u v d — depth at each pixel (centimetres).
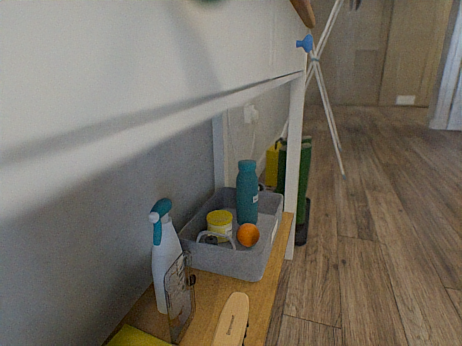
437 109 286.6
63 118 7.2
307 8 51.8
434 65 410.4
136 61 9.8
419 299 83.8
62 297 44.3
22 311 38.2
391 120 339.7
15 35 6.0
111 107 8.8
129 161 56.9
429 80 418.4
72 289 46.0
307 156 105.1
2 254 35.1
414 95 430.7
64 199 43.0
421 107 432.0
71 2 7.2
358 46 431.8
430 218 126.8
